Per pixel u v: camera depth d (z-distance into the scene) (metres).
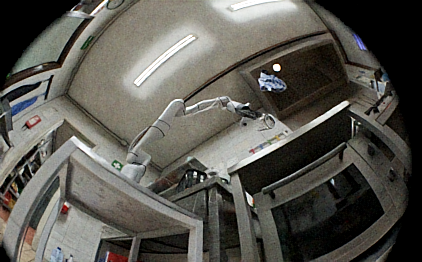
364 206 0.134
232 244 0.765
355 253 0.084
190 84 1.703
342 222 0.172
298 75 1.163
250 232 0.298
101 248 1.125
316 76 1.017
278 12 0.517
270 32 0.911
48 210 0.792
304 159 0.427
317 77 1.012
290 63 1.114
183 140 2.418
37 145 1.276
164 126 0.662
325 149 0.382
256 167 0.464
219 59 1.399
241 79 1.599
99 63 1.260
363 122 0.179
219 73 1.522
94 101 1.766
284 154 0.416
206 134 2.319
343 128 0.300
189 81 1.669
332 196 0.237
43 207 1.866
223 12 0.758
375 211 0.093
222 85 1.696
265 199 0.401
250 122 1.825
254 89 1.407
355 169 0.204
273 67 1.218
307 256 0.191
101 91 1.654
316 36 0.620
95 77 1.436
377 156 0.134
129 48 1.183
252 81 1.205
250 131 1.686
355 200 0.168
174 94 1.817
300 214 0.286
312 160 0.428
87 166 0.210
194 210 0.498
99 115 1.985
